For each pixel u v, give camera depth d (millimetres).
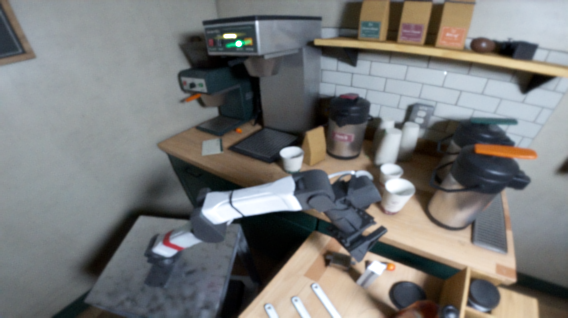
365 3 685
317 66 1006
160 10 929
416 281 512
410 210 736
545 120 664
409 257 676
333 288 519
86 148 913
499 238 579
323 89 1146
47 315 904
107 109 934
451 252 575
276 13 1009
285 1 946
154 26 945
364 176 427
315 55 954
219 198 442
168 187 1400
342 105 854
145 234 762
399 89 936
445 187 617
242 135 1255
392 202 671
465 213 579
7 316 735
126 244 719
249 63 828
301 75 946
